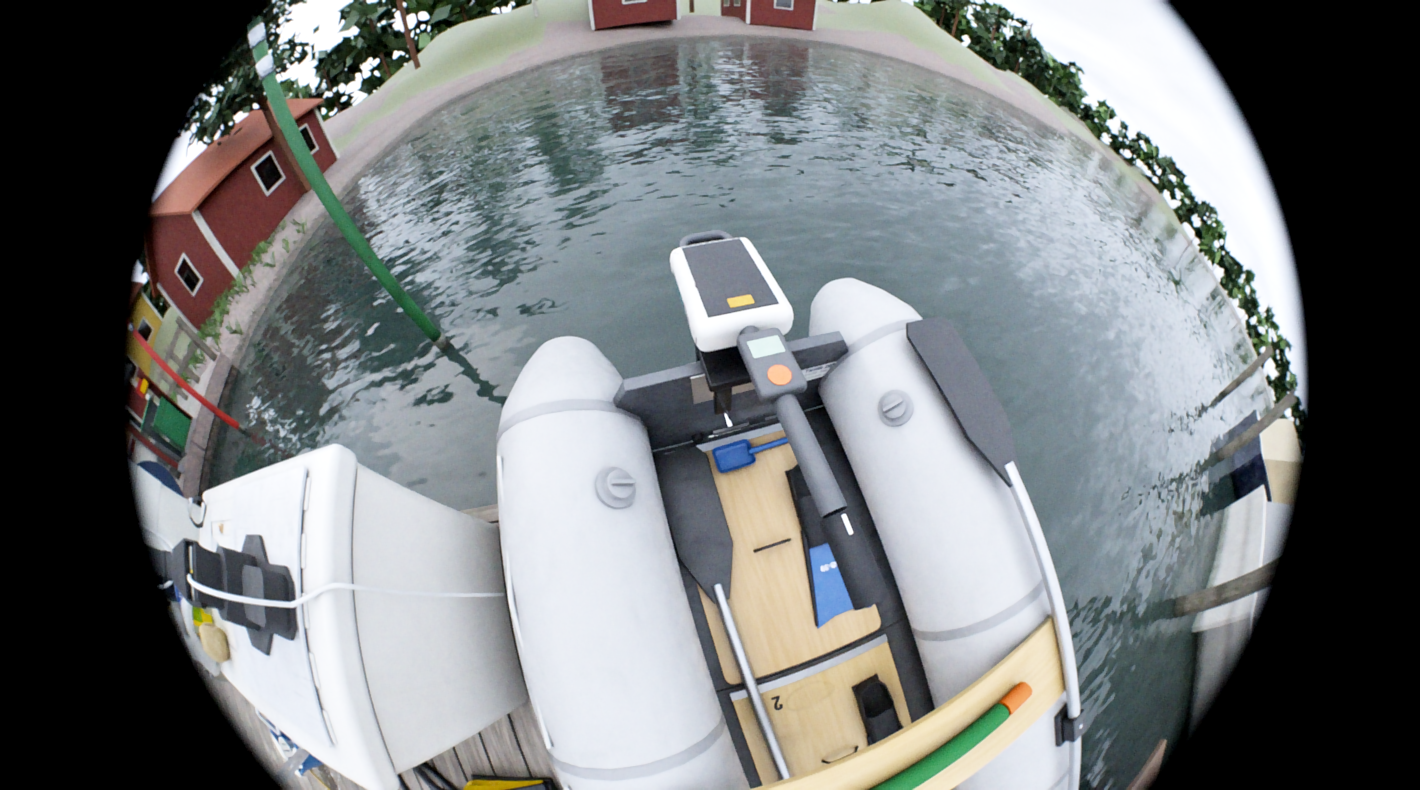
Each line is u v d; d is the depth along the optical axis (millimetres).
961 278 1940
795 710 542
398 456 1285
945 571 478
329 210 701
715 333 521
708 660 621
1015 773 191
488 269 1957
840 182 2511
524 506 487
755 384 442
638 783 268
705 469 826
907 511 564
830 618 649
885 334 669
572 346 722
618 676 366
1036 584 386
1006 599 391
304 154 461
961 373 566
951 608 450
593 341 1628
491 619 547
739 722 539
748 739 506
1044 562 370
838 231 2115
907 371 625
